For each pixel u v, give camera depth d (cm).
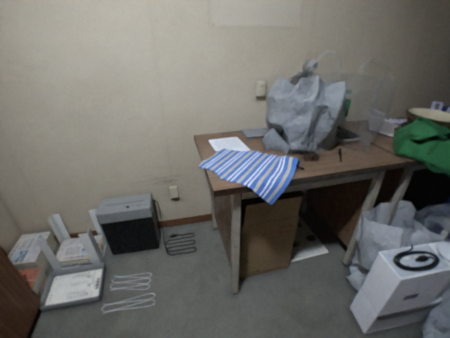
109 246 143.8
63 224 147.5
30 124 119.0
